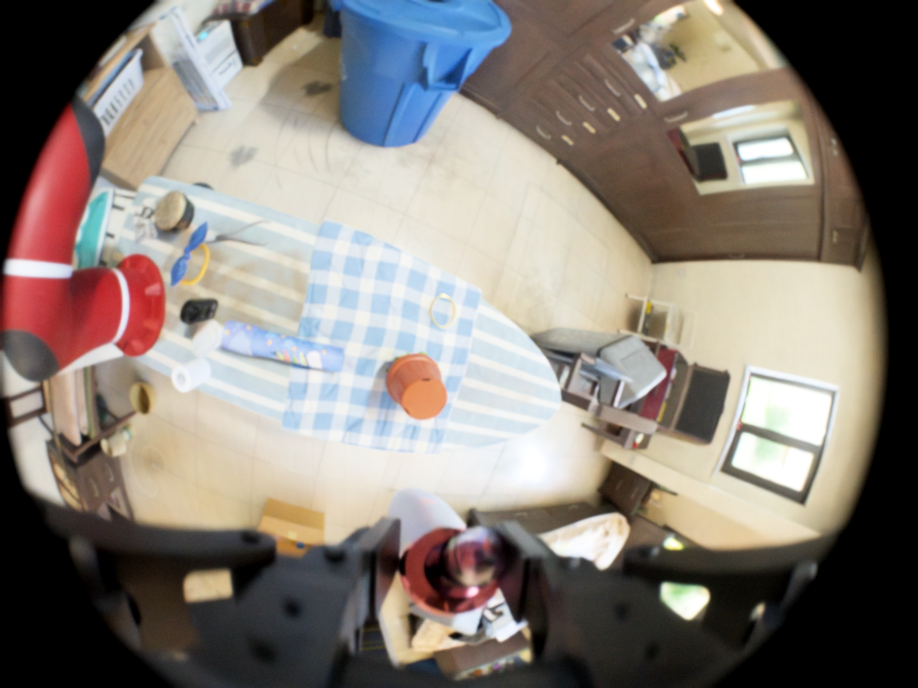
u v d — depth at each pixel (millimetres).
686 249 1739
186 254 302
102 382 666
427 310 496
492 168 1460
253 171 970
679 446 1538
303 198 1106
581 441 2108
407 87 706
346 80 717
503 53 832
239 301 368
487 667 1311
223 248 342
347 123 1031
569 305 1818
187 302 259
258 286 379
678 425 1578
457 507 1691
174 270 298
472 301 527
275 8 405
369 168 1203
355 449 1373
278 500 1218
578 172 1613
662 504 1877
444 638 1299
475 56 561
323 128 1062
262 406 403
